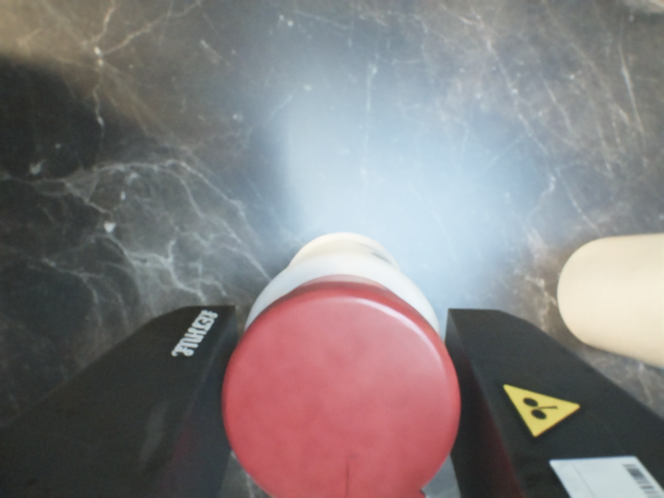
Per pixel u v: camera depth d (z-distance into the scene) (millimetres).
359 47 226
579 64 234
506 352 82
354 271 97
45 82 214
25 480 58
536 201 231
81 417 68
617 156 235
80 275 213
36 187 213
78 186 214
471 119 229
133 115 217
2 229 211
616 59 236
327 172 223
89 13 217
